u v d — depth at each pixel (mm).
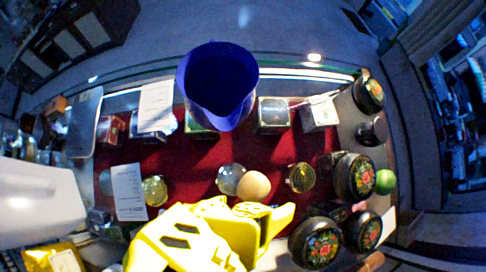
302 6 1719
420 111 1050
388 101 1458
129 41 1320
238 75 236
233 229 86
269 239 110
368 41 1742
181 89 161
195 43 1349
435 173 824
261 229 111
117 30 1120
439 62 3042
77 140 218
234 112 155
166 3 1525
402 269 442
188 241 61
